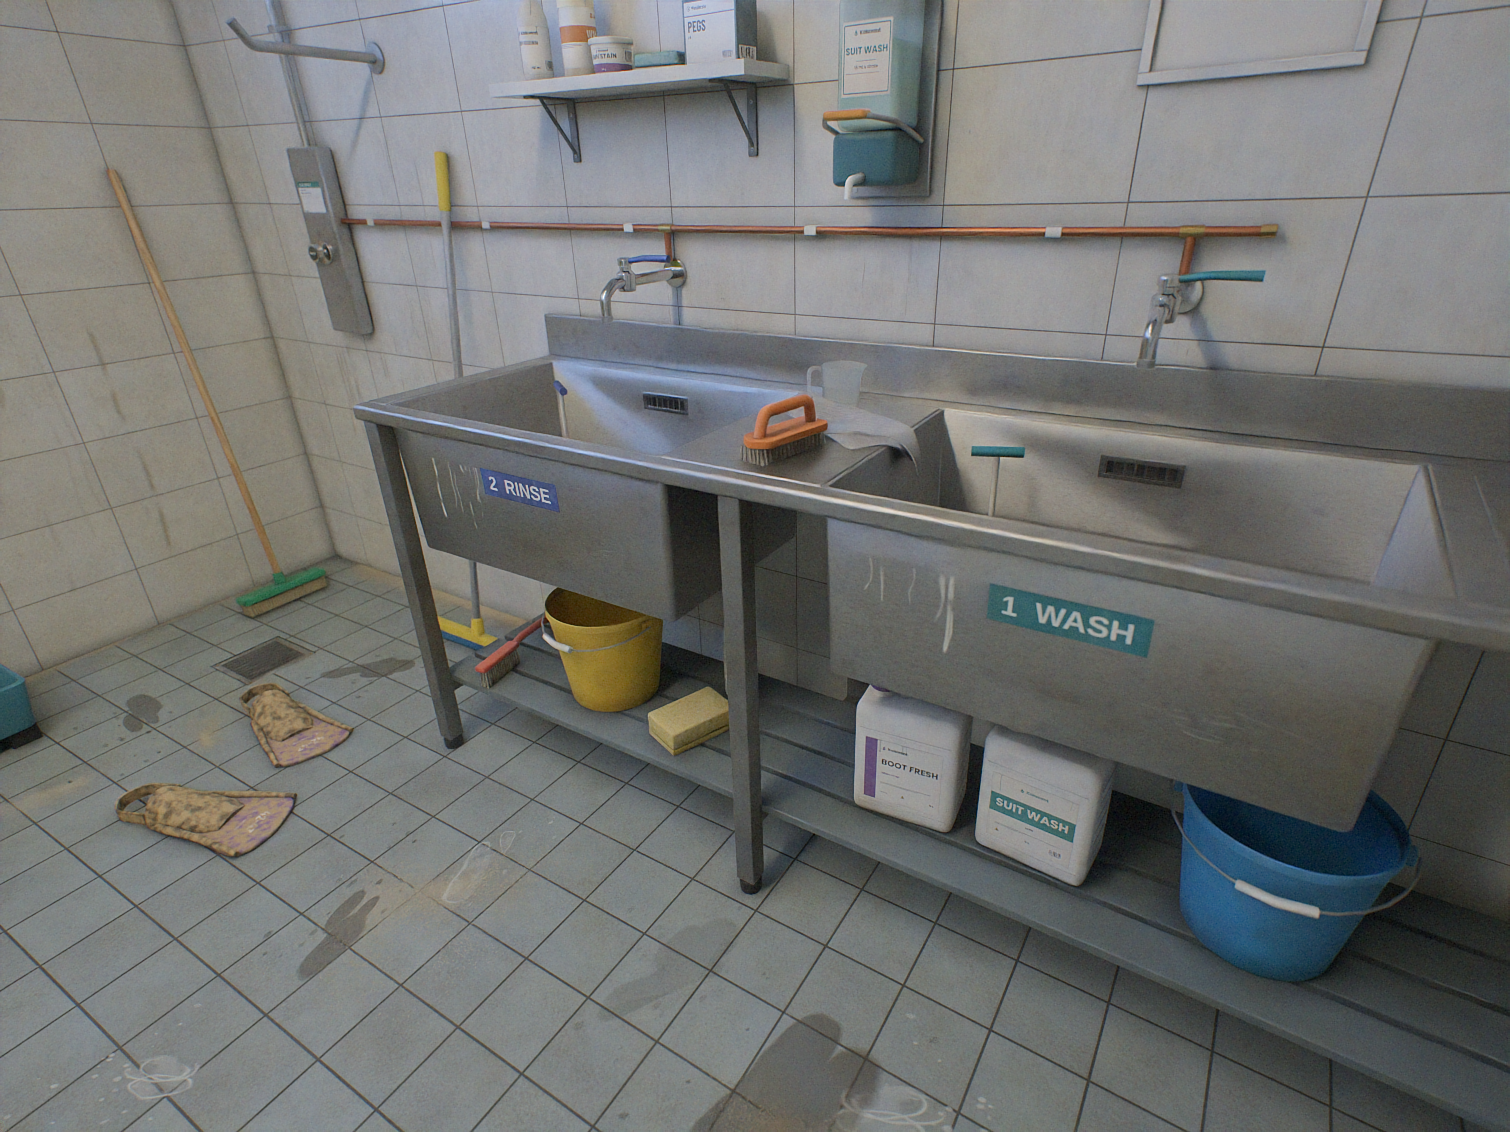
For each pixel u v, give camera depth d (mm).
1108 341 1387
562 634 1732
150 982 1482
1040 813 1324
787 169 1573
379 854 1732
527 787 1902
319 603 2761
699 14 1450
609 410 1967
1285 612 913
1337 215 1172
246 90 2337
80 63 2227
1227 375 1301
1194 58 1187
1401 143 1112
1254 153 1194
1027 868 1389
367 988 1451
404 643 2507
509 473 1545
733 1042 1338
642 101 1684
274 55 2220
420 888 1646
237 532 2796
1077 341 1413
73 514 2411
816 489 1161
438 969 1479
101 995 1464
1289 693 947
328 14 2059
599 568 1521
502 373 1903
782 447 1308
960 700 1201
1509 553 910
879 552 1168
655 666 1834
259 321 2714
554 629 1754
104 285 2360
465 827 1793
